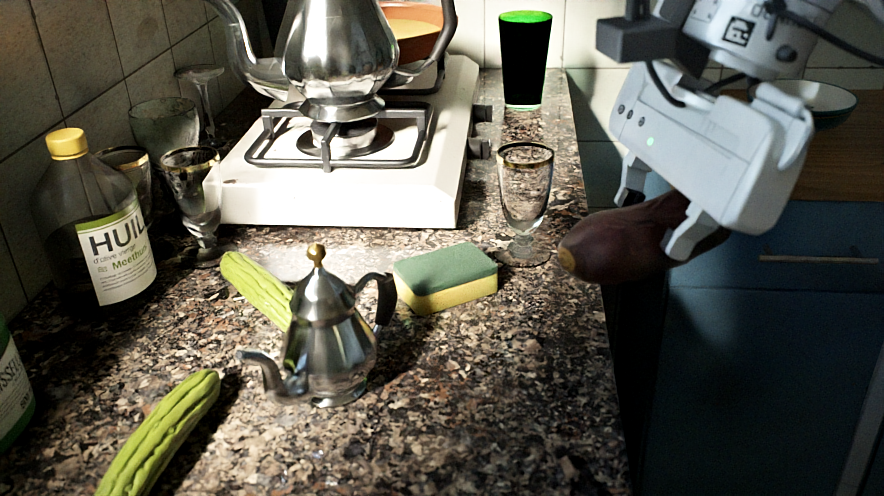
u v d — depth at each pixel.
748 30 0.502
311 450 0.600
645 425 1.382
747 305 1.211
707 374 1.287
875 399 1.027
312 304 0.595
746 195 0.486
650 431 1.363
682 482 1.418
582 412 0.627
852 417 1.301
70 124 0.863
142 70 1.026
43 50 0.811
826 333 1.222
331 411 0.638
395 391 0.658
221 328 0.748
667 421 1.348
